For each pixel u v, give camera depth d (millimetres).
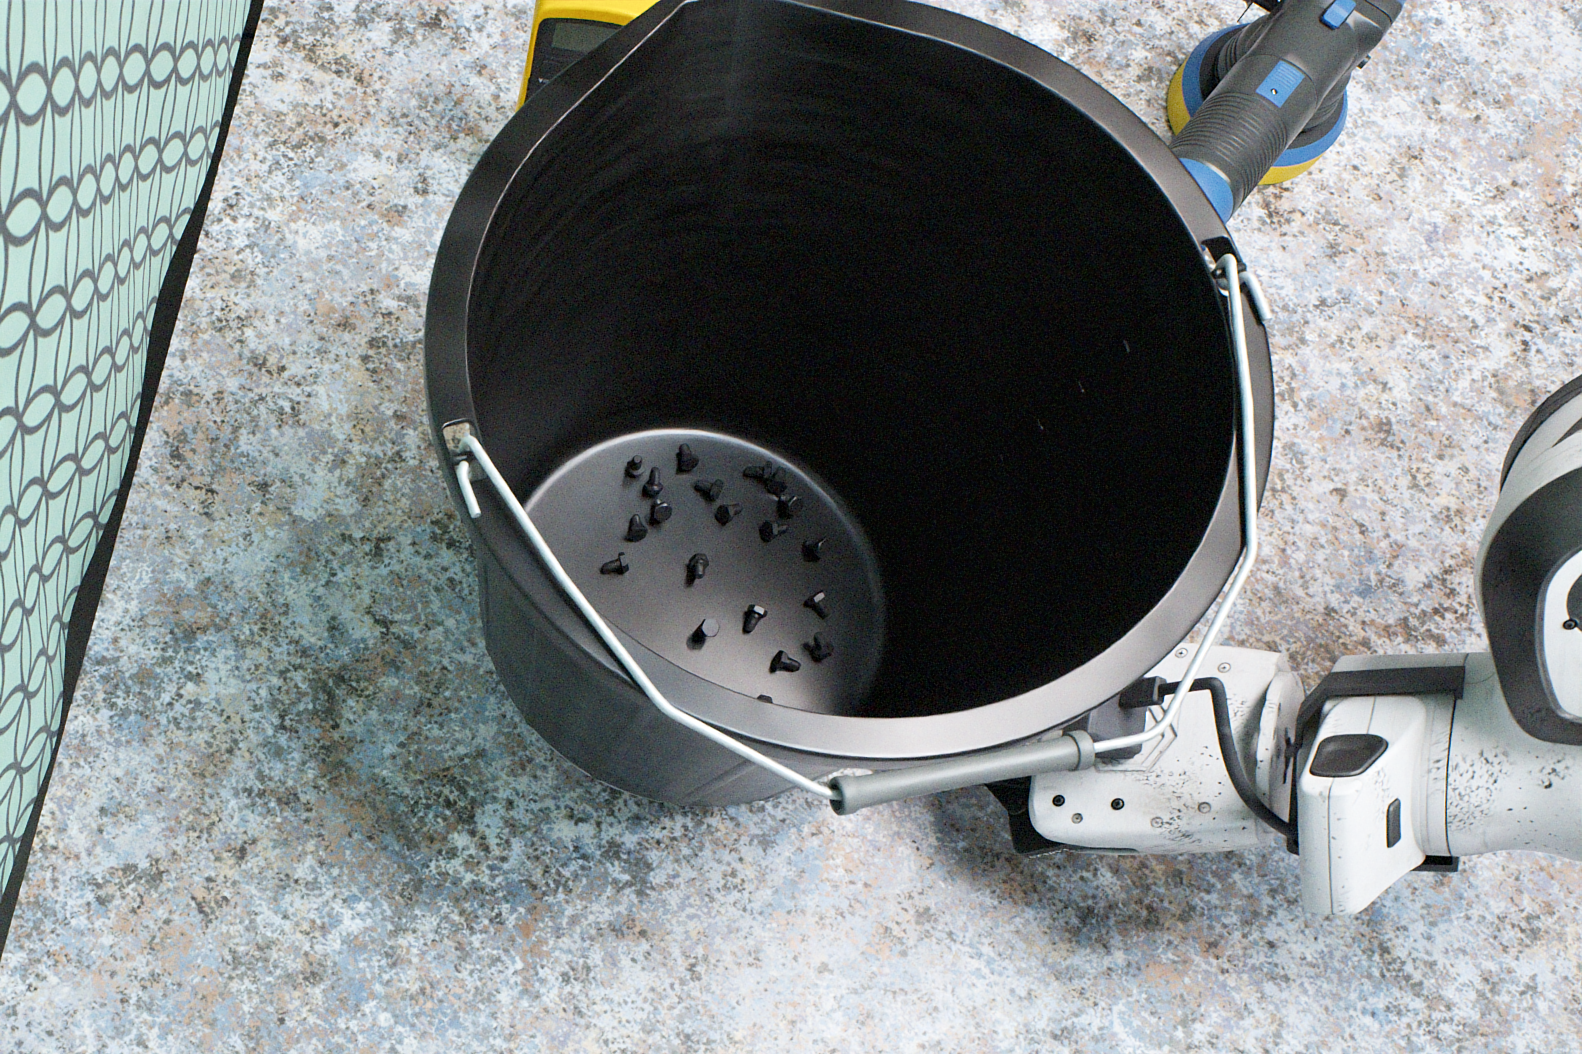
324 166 881
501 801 798
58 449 710
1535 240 886
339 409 847
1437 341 869
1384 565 838
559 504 819
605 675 537
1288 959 787
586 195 637
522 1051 769
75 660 1767
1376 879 608
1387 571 837
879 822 799
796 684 799
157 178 794
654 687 528
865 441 785
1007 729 531
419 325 860
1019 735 530
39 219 597
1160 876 795
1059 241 629
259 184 878
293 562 826
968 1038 774
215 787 797
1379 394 861
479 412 650
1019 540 693
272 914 782
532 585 540
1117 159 589
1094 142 592
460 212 573
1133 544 597
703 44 611
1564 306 876
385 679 812
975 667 684
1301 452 852
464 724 807
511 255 615
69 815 792
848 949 784
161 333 1863
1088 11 915
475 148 886
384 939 780
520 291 648
